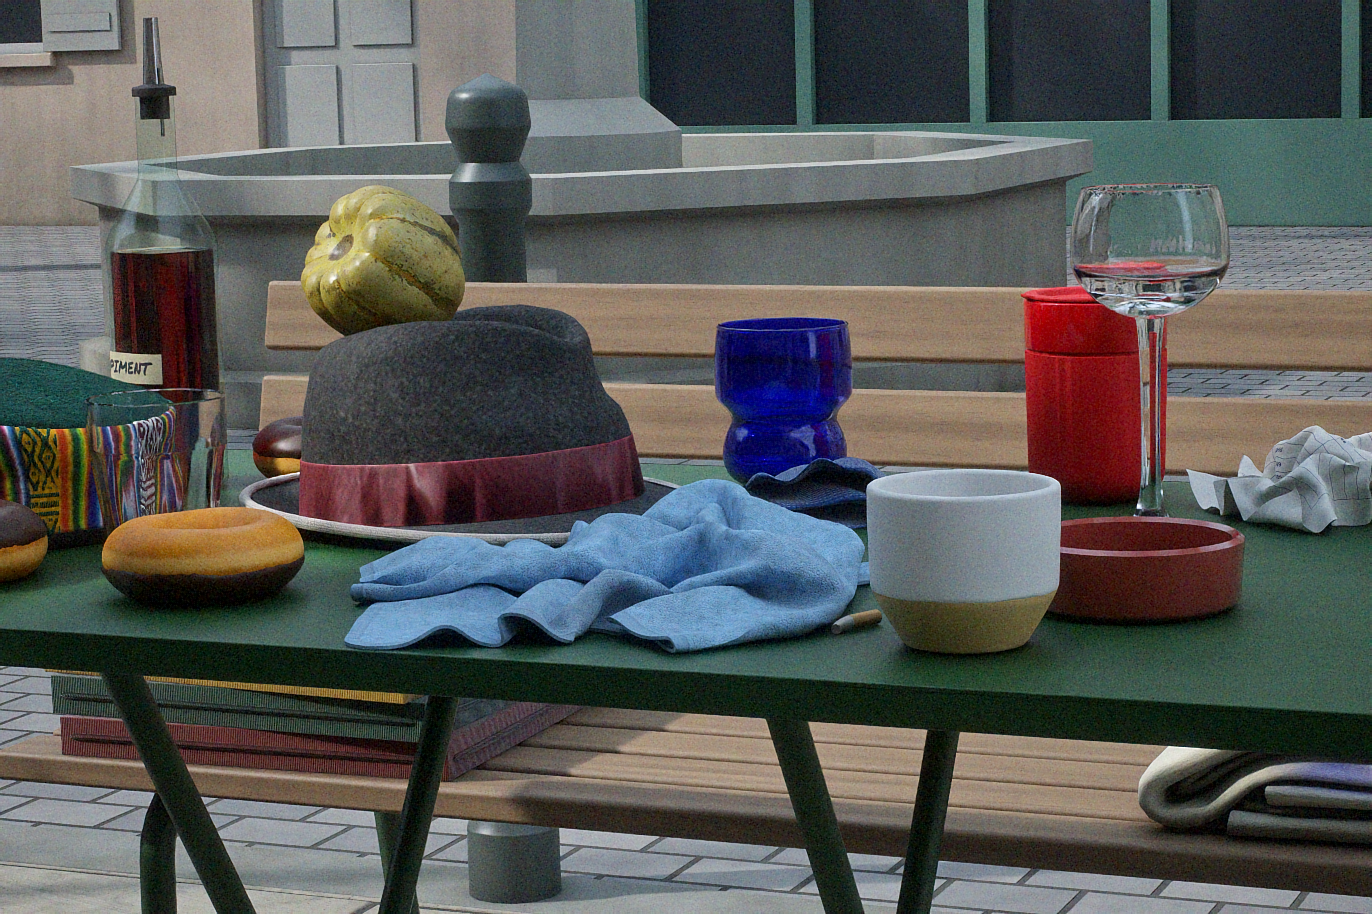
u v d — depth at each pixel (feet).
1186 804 6.685
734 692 4.443
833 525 5.224
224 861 5.601
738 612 4.725
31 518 5.380
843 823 6.888
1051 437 5.889
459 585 4.979
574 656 4.594
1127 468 5.863
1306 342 7.750
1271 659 4.442
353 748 7.413
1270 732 4.138
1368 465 5.537
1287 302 7.776
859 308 8.226
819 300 8.272
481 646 4.687
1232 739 4.160
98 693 7.680
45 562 5.553
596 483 5.723
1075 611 4.738
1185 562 4.693
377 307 5.781
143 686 5.337
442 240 5.830
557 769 7.445
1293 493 5.537
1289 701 4.167
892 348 8.181
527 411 5.686
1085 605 4.725
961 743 7.590
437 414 5.670
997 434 8.050
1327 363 7.726
